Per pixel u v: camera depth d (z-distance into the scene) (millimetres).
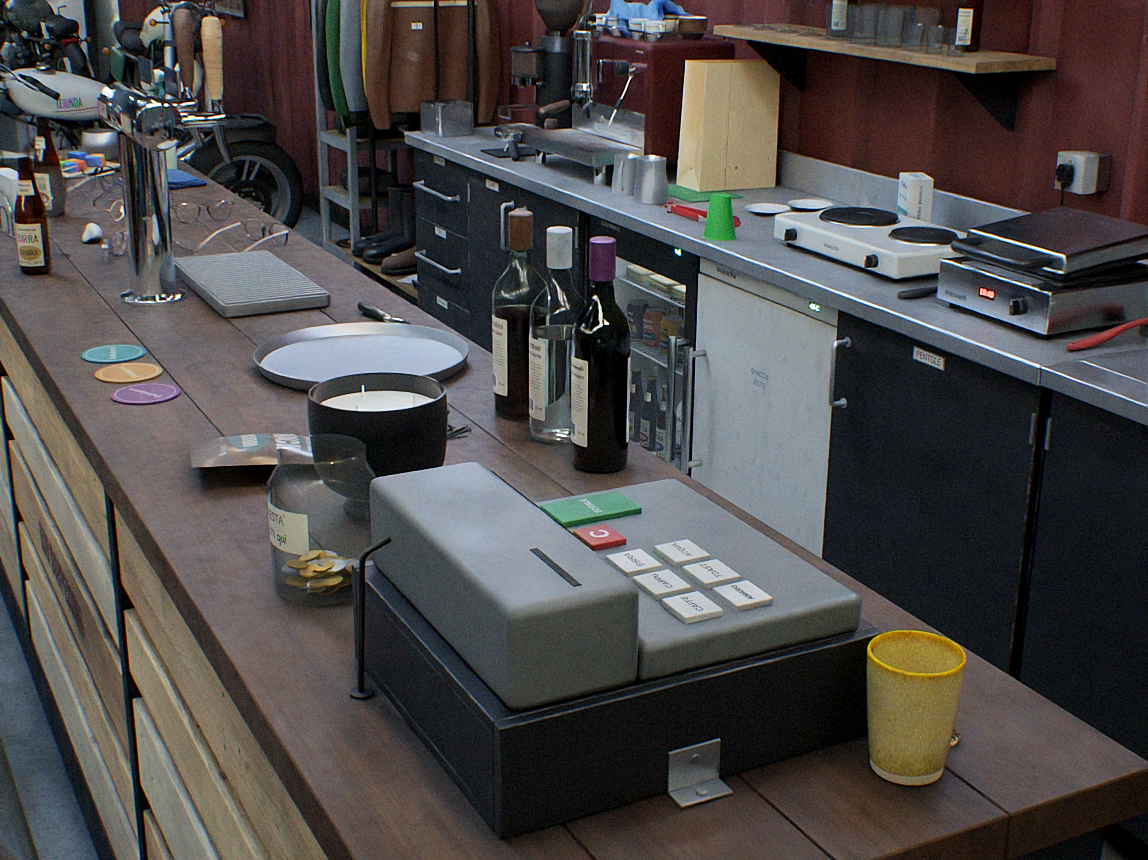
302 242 3253
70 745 2999
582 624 1186
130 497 1872
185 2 8272
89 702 2672
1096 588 2769
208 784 1795
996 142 3779
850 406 3364
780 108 4507
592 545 1397
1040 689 2939
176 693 1951
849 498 3416
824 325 3441
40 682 3338
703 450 3990
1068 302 2930
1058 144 3598
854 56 4165
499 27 6173
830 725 1328
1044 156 3637
